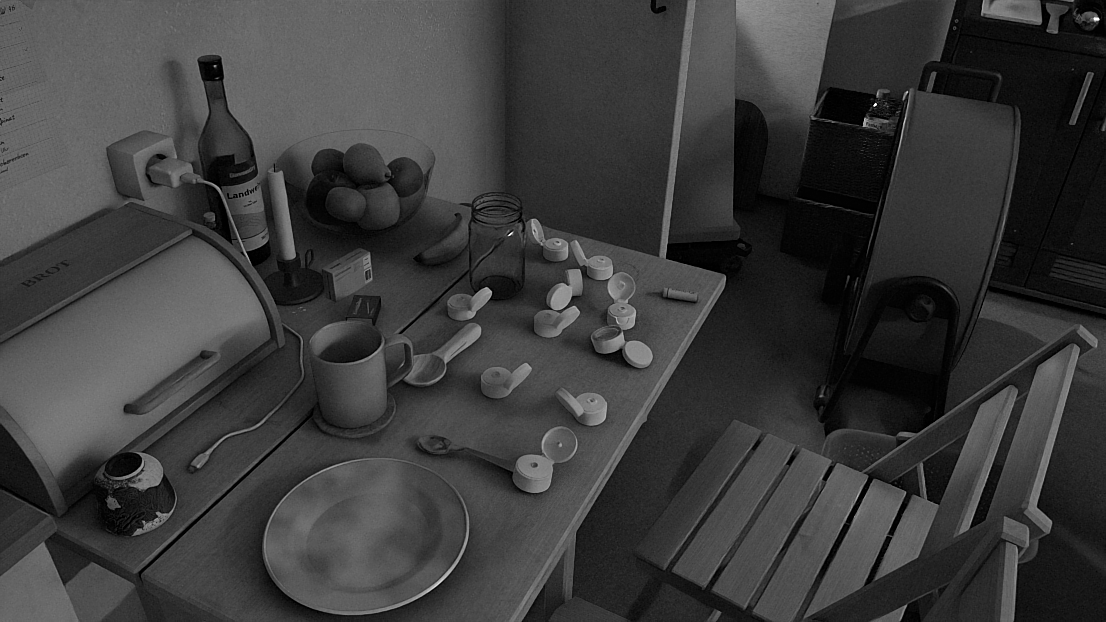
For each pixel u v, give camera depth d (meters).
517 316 1.208
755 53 2.896
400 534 0.877
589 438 1.011
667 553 1.243
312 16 1.405
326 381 0.963
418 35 1.690
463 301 1.193
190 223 1.093
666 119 1.693
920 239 1.798
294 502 0.892
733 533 1.277
